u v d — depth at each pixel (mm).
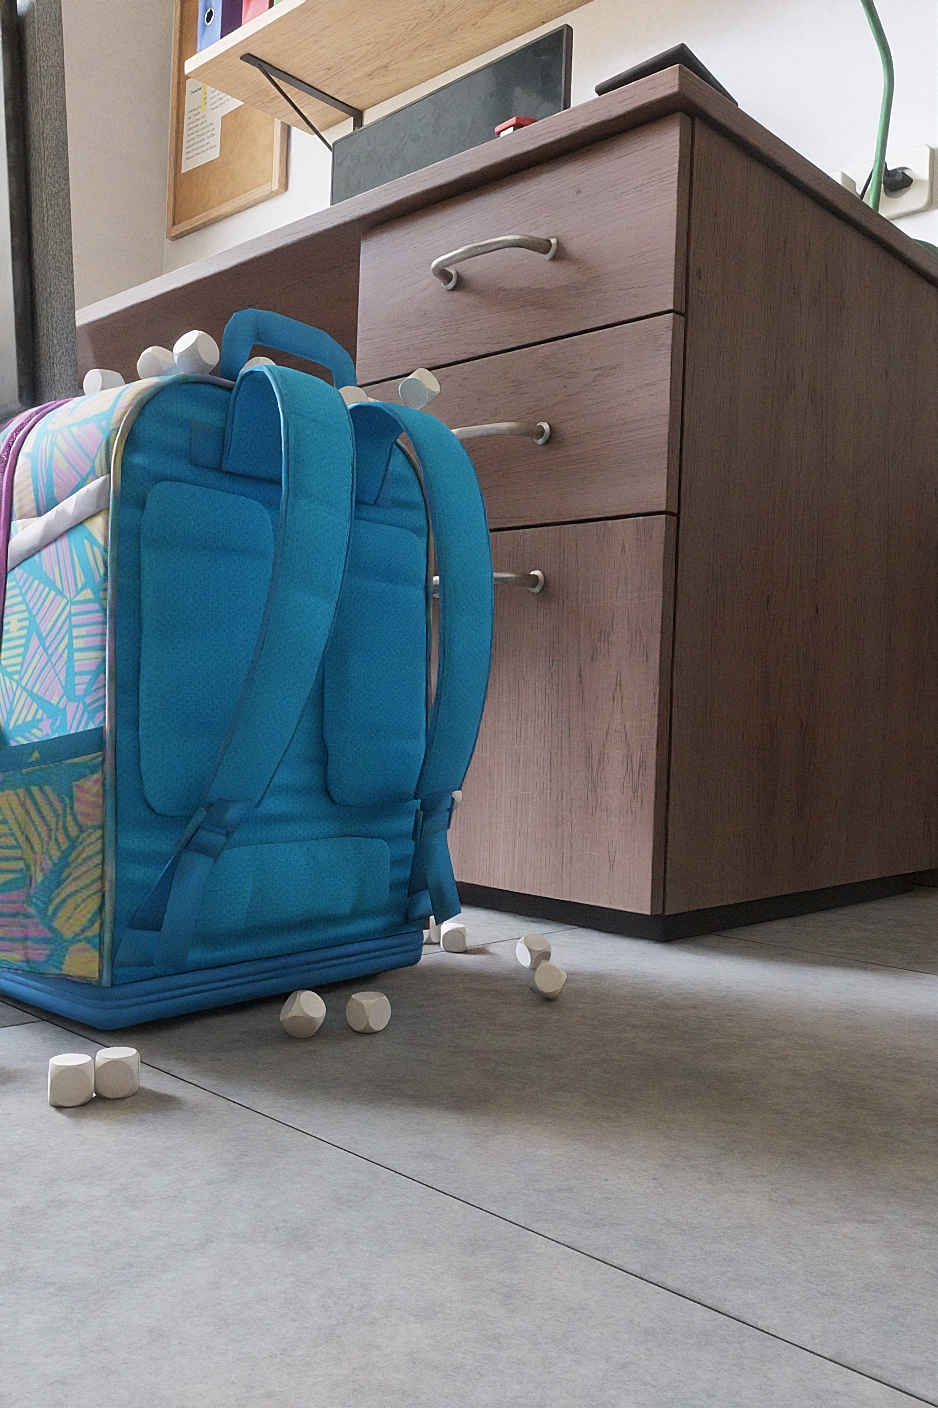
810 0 1637
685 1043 728
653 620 1005
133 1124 554
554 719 1076
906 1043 747
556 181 1093
